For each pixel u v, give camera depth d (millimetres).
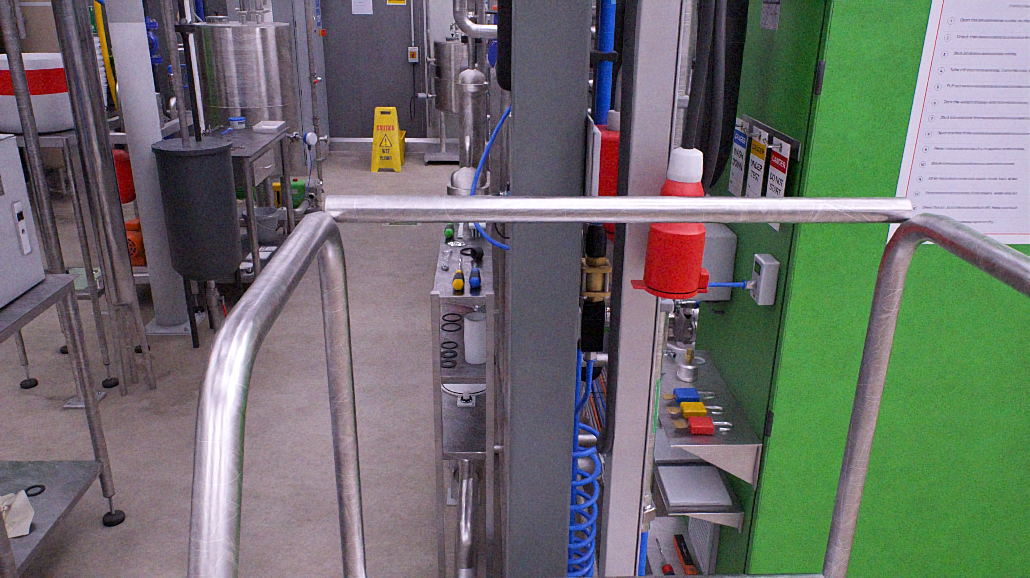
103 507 2797
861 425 792
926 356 1371
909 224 694
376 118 7778
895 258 726
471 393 2511
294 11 7070
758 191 1410
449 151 8341
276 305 481
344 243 5669
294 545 2624
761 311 1445
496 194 1953
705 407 1540
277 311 480
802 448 1427
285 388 3635
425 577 2491
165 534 2666
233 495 402
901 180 1255
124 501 2831
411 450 3168
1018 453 1451
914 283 1320
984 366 1383
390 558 2571
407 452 3154
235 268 3968
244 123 4895
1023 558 1539
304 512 2788
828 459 1438
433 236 5858
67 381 3668
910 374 1382
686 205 703
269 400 3529
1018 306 1344
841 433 1419
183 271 3851
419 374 3785
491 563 2346
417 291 4806
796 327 1340
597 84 1116
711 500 1557
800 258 1295
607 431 1018
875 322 756
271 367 3831
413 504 2840
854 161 1241
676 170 863
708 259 1589
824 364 1368
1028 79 1206
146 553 2577
